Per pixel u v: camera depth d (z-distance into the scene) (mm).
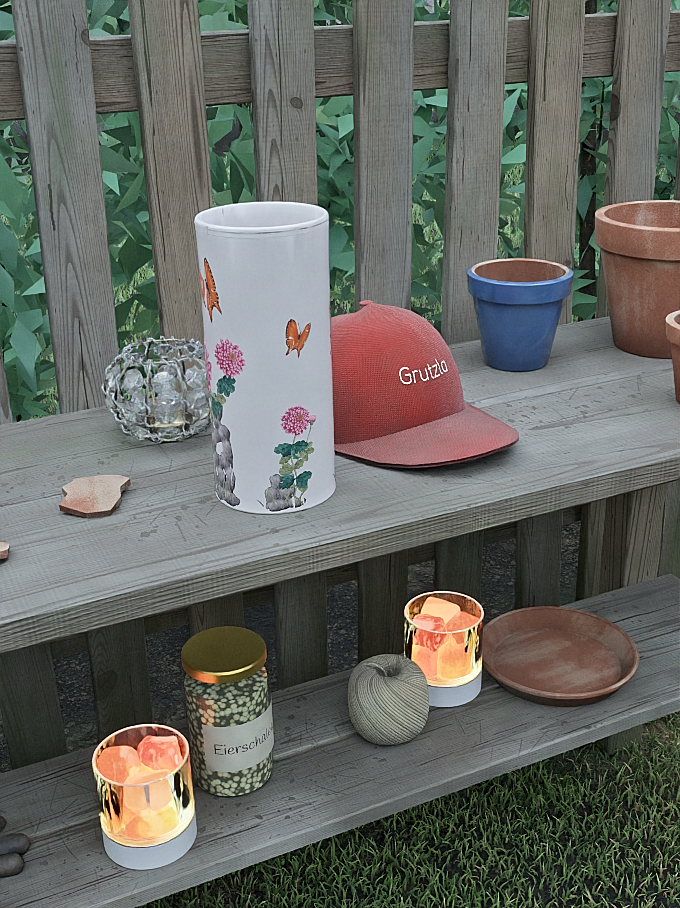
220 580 793
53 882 967
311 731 1151
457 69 1202
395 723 1100
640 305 1153
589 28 1283
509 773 1481
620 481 933
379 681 1105
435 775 1084
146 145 1087
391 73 1173
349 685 1130
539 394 1098
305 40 1118
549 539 1515
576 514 1555
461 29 1186
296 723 1164
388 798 1055
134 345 1004
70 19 1015
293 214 853
